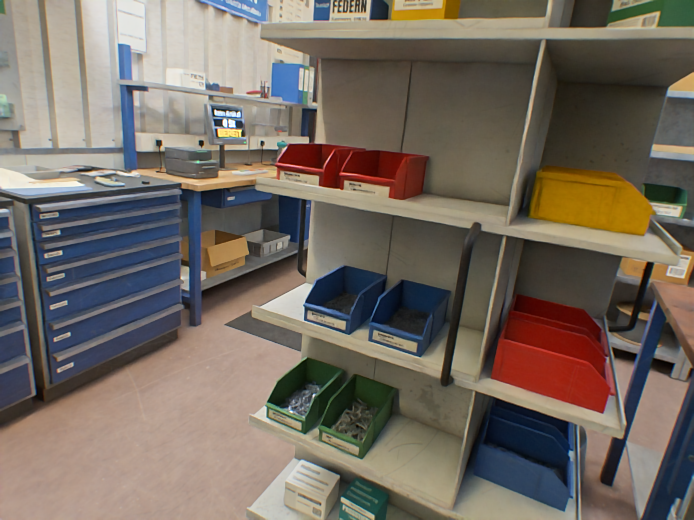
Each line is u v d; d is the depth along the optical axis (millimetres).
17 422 1804
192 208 2525
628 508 1655
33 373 1913
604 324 965
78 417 1864
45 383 1886
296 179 800
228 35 3338
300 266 1111
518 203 704
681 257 2558
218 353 2454
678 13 547
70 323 1878
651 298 2949
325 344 1080
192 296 2684
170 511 1471
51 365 1875
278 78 3831
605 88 911
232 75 3505
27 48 2200
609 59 647
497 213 728
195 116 3253
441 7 674
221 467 1671
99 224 1939
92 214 1902
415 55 769
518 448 913
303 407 995
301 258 1106
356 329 849
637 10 576
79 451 1685
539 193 698
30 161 2285
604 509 1640
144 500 1502
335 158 800
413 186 808
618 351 2921
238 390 2144
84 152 2528
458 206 762
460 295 629
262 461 1718
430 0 680
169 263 2346
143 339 2294
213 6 3193
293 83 3775
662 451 1986
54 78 2311
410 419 1010
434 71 824
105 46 2549
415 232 910
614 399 694
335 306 903
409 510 1071
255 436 1848
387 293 845
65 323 1859
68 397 1982
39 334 1820
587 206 673
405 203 692
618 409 662
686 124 2668
